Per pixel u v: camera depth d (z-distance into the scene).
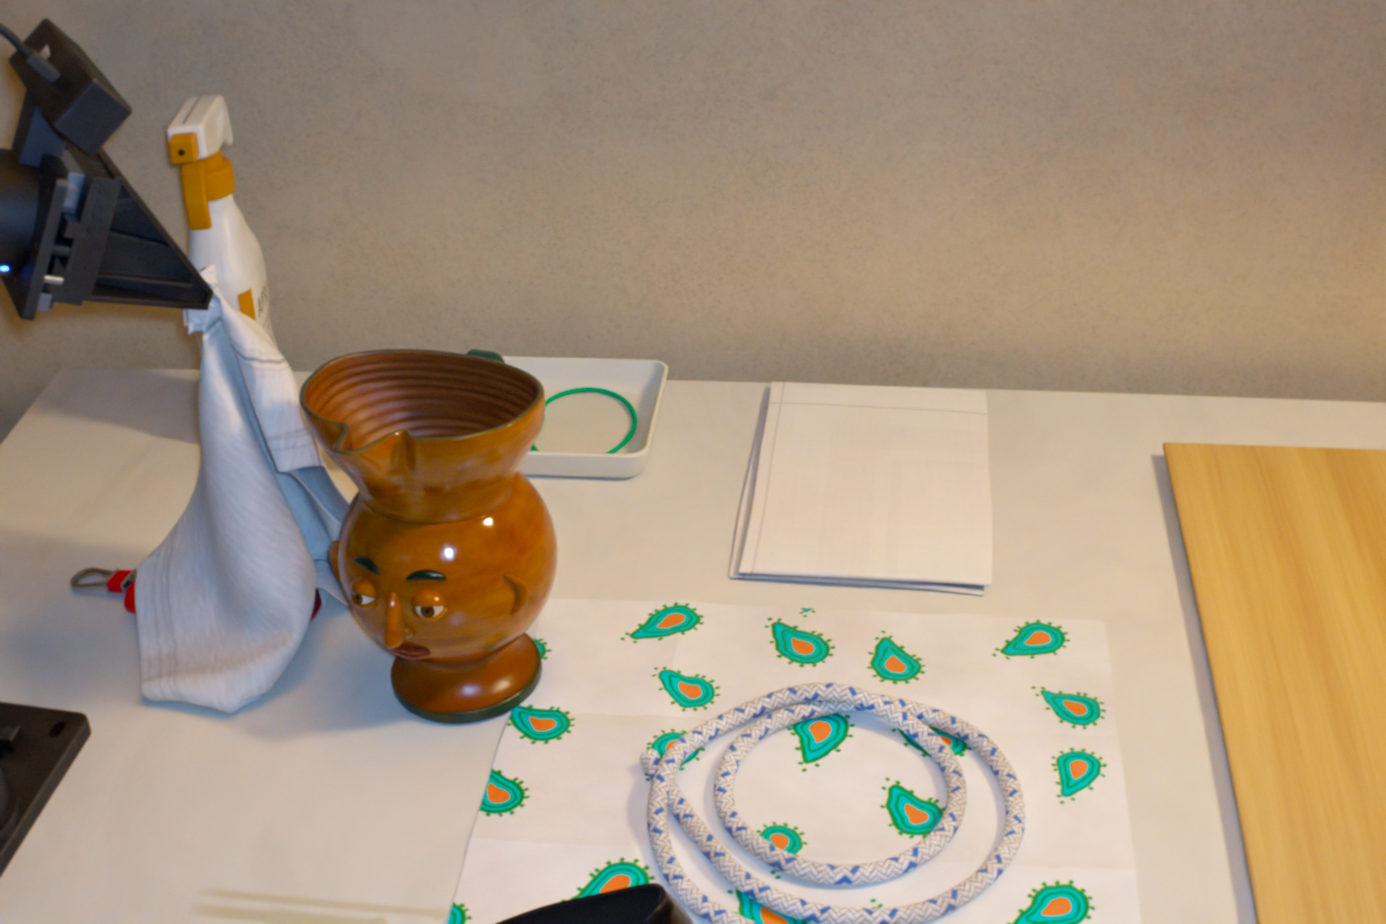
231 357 0.930
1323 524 1.028
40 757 0.895
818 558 1.026
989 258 1.189
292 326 1.283
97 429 1.204
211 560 0.995
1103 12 1.087
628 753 0.899
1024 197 1.162
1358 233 1.143
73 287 0.835
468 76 1.163
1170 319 1.196
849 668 0.952
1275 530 1.025
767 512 1.069
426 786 0.887
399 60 1.162
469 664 0.923
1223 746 0.886
